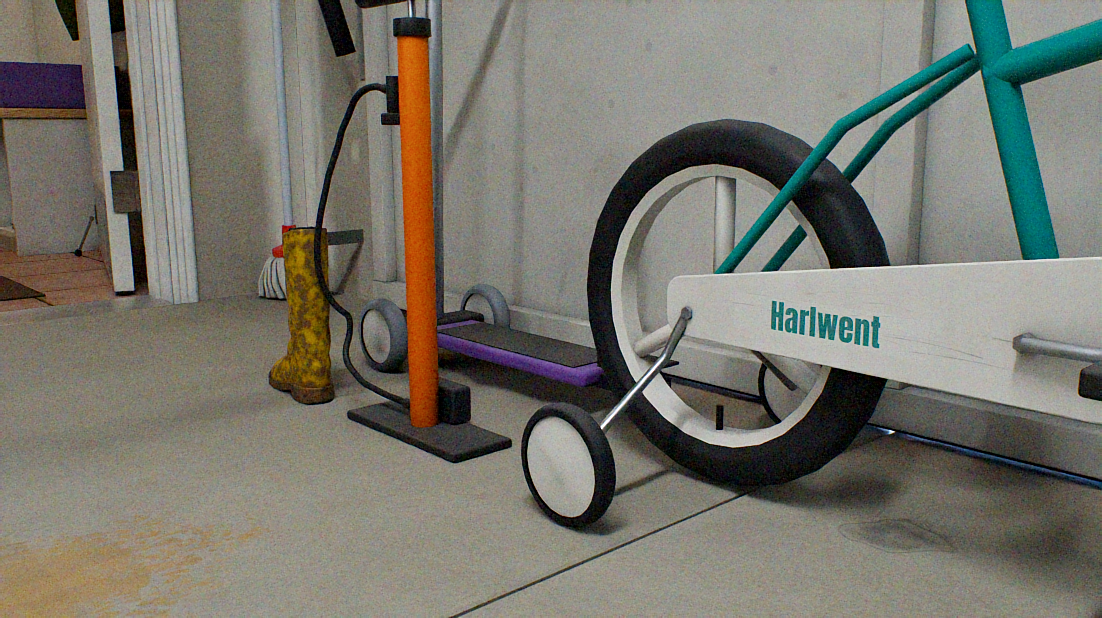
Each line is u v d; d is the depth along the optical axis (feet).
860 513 3.182
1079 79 3.329
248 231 7.461
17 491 3.434
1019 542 2.958
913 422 3.837
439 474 3.565
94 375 5.054
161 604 2.605
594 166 5.157
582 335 5.240
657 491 3.384
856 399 2.932
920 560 2.837
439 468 3.628
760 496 3.333
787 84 4.198
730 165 3.186
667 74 4.697
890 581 2.707
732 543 2.958
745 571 2.771
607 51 4.978
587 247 5.278
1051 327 2.365
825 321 2.839
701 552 2.896
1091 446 3.349
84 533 3.070
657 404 3.587
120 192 7.330
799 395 3.931
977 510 3.204
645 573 2.762
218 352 5.557
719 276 3.117
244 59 7.264
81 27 8.987
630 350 3.669
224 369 5.160
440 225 5.154
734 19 4.362
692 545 2.945
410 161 3.800
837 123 2.768
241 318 6.560
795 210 3.030
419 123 3.776
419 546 2.951
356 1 3.968
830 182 2.926
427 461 3.705
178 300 7.130
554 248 5.484
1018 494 3.342
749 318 3.046
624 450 3.816
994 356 2.479
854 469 3.591
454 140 6.067
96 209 9.806
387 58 6.495
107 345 5.760
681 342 4.775
